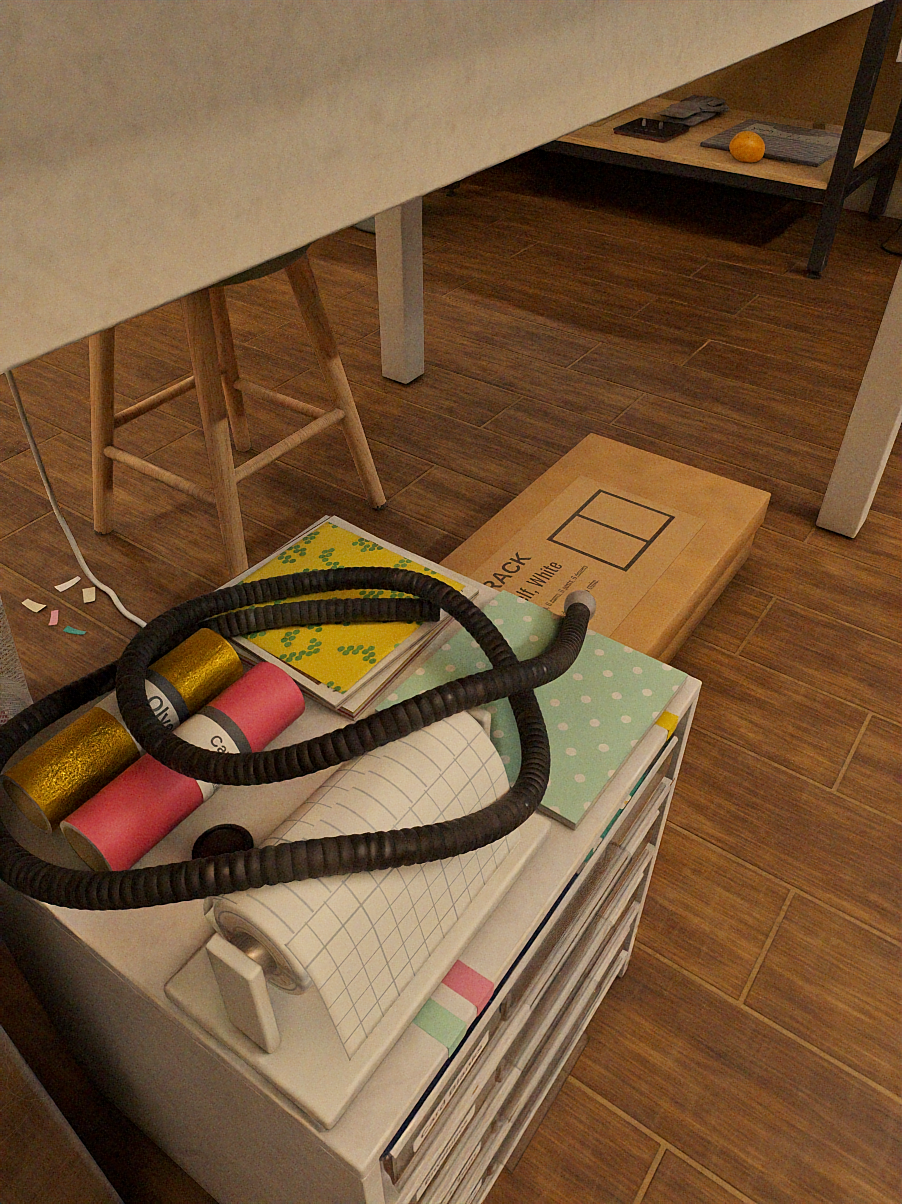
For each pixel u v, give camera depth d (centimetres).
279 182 20.7
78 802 52.6
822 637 126.1
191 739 53.2
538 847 52.2
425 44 22.9
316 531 73.7
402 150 23.7
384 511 148.3
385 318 174.5
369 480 144.7
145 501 150.0
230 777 47.0
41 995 69.0
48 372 184.5
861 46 244.3
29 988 87.6
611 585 116.0
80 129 16.4
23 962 65.2
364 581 65.8
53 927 51.2
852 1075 82.0
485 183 282.5
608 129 247.1
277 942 38.4
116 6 16.1
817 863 98.7
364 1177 40.8
